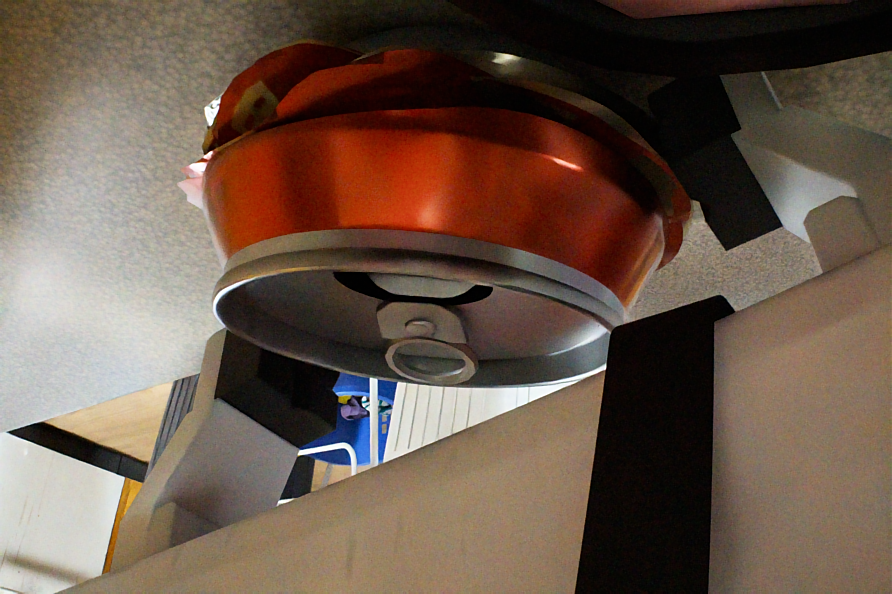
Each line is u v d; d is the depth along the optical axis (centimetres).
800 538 5.8
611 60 7.9
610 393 7.4
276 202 9.9
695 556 5.7
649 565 5.9
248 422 13.5
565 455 7.4
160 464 12.9
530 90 9.8
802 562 5.7
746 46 7.4
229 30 12.5
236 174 10.3
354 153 9.5
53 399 28.4
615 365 7.6
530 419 8.0
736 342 7.1
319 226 9.6
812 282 7.0
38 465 337.8
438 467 8.3
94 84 13.8
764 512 6.1
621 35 7.5
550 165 9.6
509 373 14.0
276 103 10.8
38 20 12.5
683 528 5.9
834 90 12.3
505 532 7.4
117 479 364.3
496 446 8.0
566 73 10.8
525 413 8.1
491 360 14.2
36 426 350.9
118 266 19.4
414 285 11.6
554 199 9.7
